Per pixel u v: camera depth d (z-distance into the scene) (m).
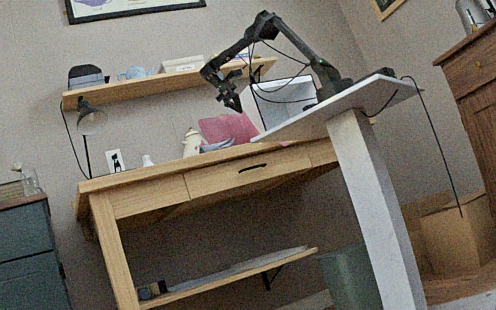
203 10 2.354
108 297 1.876
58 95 2.053
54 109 2.032
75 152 1.935
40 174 1.944
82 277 1.873
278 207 2.155
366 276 1.624
